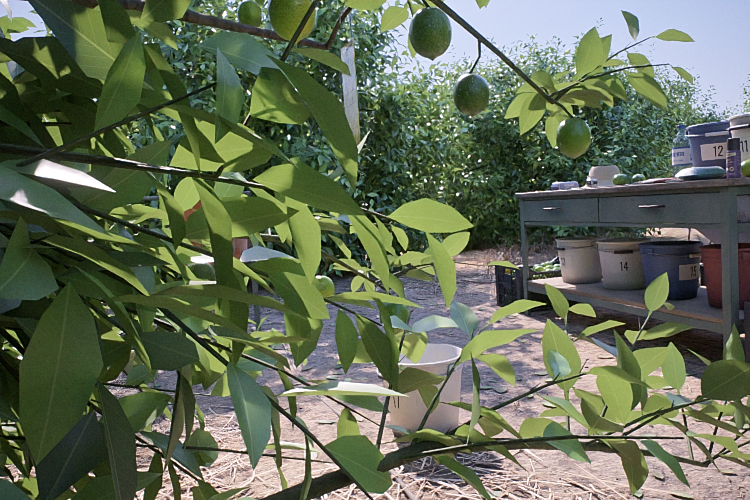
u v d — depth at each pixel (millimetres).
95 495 544
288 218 585
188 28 5572
